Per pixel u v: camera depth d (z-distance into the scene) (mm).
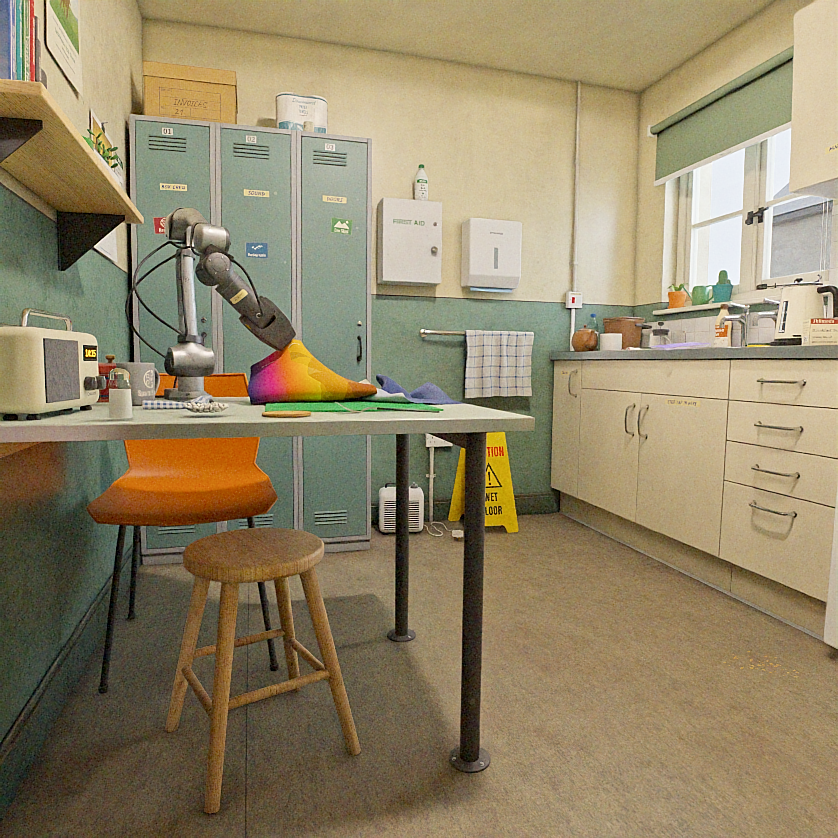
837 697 1482
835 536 1660
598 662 1676
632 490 2636
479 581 1200
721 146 2672
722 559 2207
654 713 1424
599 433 2886
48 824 1041
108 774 1181
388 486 3121
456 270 3116
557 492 3401
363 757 1256
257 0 2485
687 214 3124
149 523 1467
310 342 2530
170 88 2349
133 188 2287
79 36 1628
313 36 2774
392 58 2925
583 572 2417
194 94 2376
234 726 1357
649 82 3185
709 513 2182
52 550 1418
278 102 2578
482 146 3093
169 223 1504
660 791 1154
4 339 943
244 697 1144
